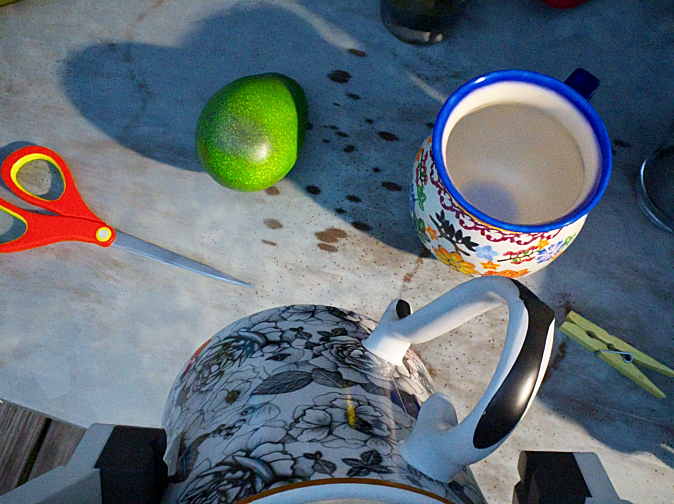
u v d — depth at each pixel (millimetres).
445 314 168
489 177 509
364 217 508
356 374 176
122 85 536
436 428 142
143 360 475
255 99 453
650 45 556
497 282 146
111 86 535
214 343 207
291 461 140
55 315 483
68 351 476
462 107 429
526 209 502
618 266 502
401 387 180
